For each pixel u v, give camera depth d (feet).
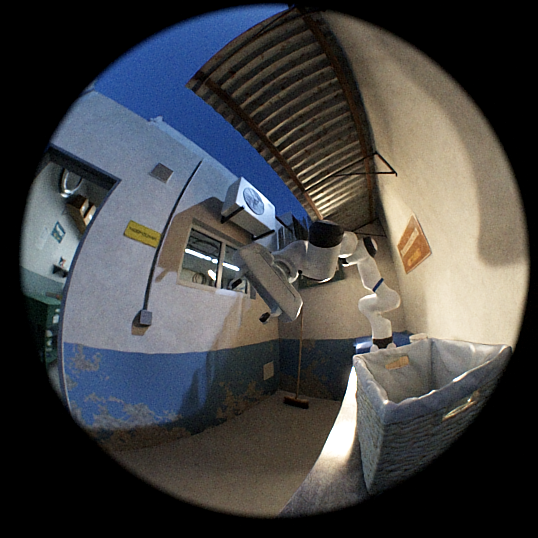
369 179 3.077
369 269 2.058
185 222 3.703
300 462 1.124
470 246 0.603
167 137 3.166
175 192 3.493
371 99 1.105
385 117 1.152
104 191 3.597
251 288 5.916
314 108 1.647
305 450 1.488
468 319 0.613
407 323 3.110
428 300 1.780
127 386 1.234
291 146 2.351
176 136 15.592
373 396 0.356
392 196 2.575
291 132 2.068
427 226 1.482
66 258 2.506
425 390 0.443
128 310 1.930
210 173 4.914
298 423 2.621
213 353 3.374
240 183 4.632
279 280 1.037
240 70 0.906
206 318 3.591
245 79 1.073
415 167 1.209
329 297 5.360
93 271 1.401
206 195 4.582
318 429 2.216
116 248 1.933
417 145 0.905
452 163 0.508
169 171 3.293
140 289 2.293
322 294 5.585
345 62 0.720
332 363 4.322
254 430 2.326
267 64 0.872
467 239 0.636
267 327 5.691
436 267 1.424
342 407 0.863
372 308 2.008
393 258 4.028
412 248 2.287
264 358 4.976
